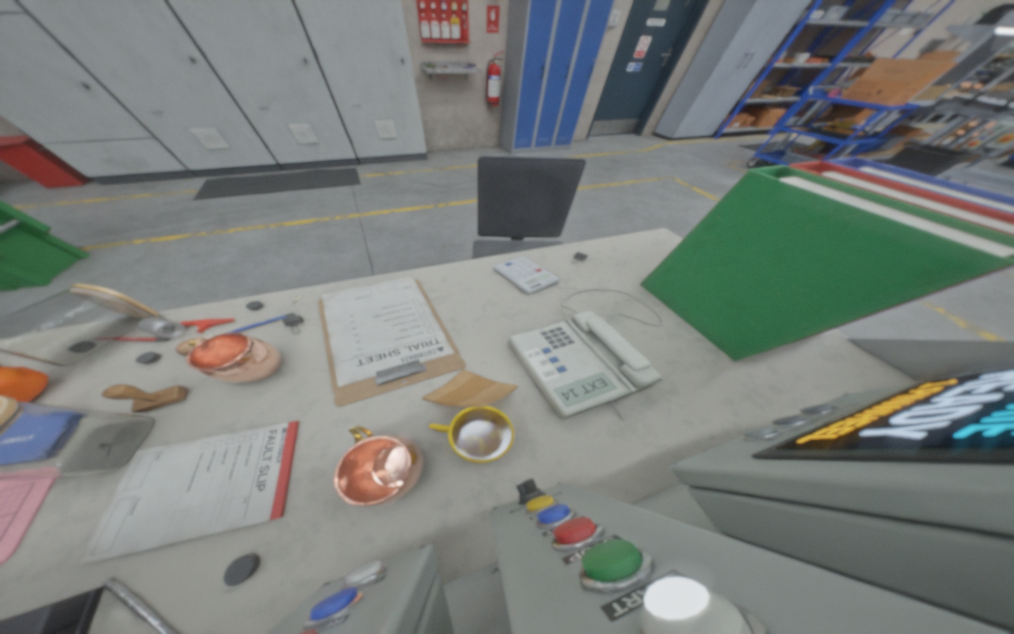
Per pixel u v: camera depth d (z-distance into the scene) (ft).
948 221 0.981
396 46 7.619
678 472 0.776
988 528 0.312
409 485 0.991
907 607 0.180
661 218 7.859
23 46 5.934
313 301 1.925
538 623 0.279
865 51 13.398
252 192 8.338
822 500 0.459
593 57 9.211
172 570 0.979
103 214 7.287
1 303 5.010
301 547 1.030
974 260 0.845
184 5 6.066
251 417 1.359
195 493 1.118
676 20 10.272
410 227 7.193
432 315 1.845
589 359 1.523
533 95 9.705
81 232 6.673
